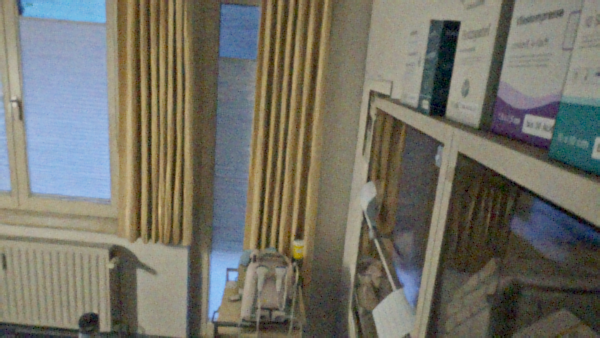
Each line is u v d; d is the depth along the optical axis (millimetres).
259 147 2526
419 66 652
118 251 2844
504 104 372
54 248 2795
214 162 2849
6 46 2694
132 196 2625
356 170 2561
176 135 2614
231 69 2693
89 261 2811
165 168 2636
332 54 2558
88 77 2733
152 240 2710
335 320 2996
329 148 2699
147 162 2587
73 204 2939
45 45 2697
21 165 2883
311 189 2604
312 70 2499
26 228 2908
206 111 2749
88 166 2884
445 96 531
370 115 2124
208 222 2936
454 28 512
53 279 2858
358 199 2367
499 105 381
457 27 511
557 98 297
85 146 2848
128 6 2371
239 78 2703
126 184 2687
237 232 2968
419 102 608
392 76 1699
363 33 2523
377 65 2104
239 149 2814
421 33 654
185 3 2360
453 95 482
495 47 393
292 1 2340
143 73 2448
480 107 408
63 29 2669
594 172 228
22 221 2778
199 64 2698
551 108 303
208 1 2586
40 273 2843
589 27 243
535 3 335
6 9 2639
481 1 426
